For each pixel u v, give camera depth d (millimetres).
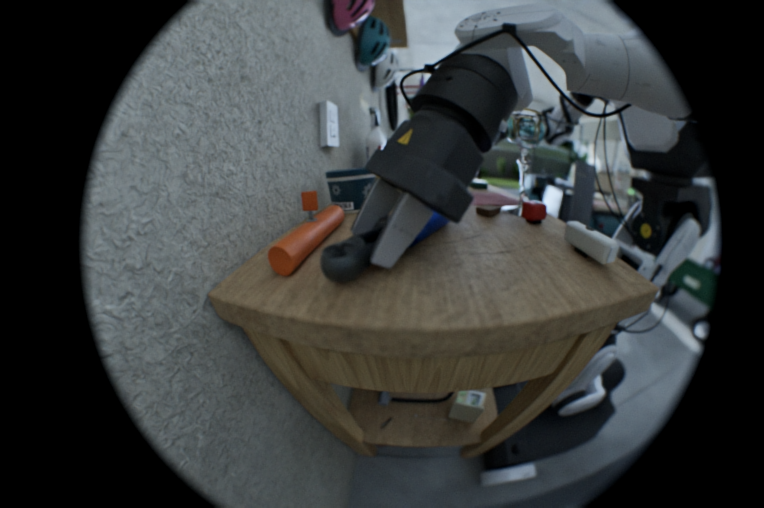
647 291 101
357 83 620
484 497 299
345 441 389
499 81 121
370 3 281
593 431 307
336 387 465
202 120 115
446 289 160
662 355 466
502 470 312
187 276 121
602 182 1886
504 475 293
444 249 227
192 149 114
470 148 140
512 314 125
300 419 265
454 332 122
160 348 75
